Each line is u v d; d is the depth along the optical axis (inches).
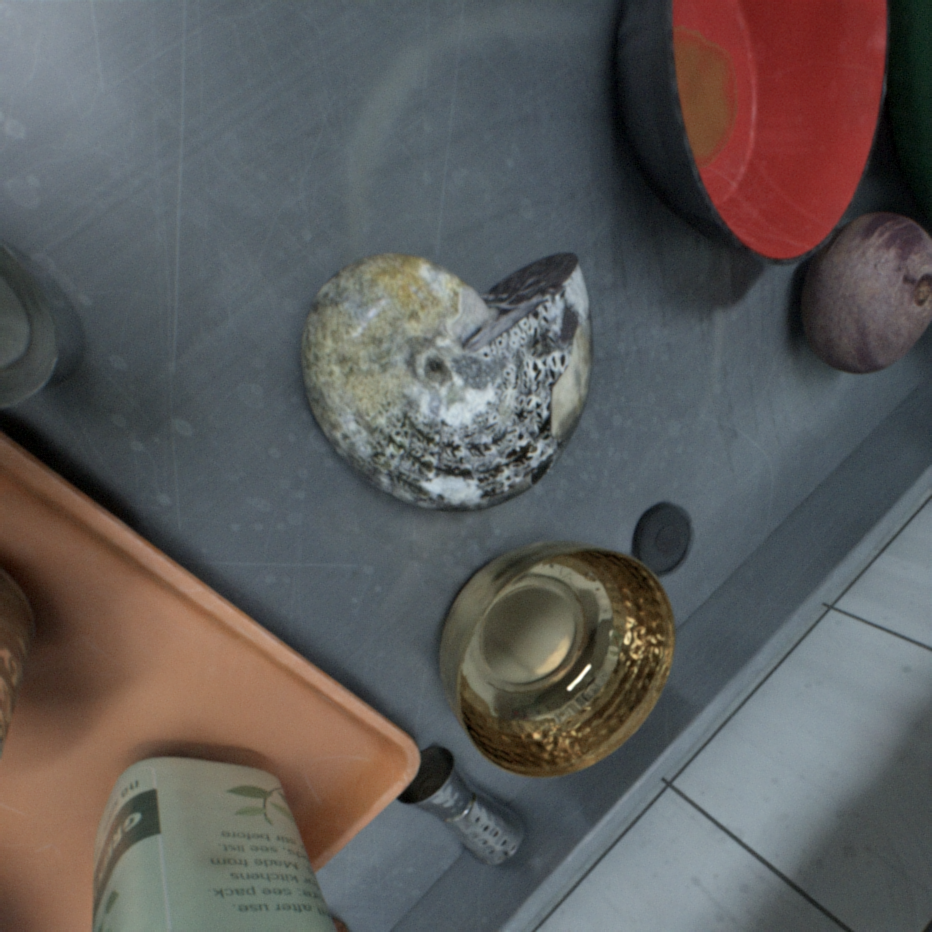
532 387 9.05
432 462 9.08
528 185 9.09
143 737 9.34
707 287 12.29
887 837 13.06
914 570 16.76
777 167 10.72
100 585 7.99
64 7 5.40
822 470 18.41
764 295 13.40
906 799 13.35
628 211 10.36
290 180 7.24
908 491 17.00
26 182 5.83
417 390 8.49
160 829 7.62
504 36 7.87
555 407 9.52
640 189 10.29
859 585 17.27
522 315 8.36
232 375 7.90
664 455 13.93
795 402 15.99
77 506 6.73
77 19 5.49
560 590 13.82
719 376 13.78
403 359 8.14
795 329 14.59
